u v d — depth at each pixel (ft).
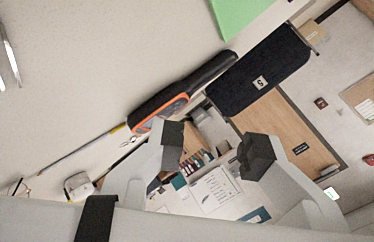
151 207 14.425
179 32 0.936
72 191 1.746
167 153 0.280
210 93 3.577
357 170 10.038
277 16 1.413
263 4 1.094
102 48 0.753
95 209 0.168
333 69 10.455
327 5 9.968
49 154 1.216
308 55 2.929
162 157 0.286
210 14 0.955
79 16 0.599
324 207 0.230
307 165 10.816
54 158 1.300
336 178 10.357
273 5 1.240
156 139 0.273
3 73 0.613
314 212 0.224
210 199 12.770
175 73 1.262
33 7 0.510
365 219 9.024
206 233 0.169
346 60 10.253
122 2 0.640
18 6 0.490
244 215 12.027
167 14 0.796
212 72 1.343
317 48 10.604
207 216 12.878
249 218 11.916
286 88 11.263
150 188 11.479
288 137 11.170
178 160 0.294
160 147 0.264
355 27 10.130
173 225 0.171
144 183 0.220
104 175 13.314
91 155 1.637
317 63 10.723
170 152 0.278
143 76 1.079
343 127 10.270
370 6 9.274
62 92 0.829
